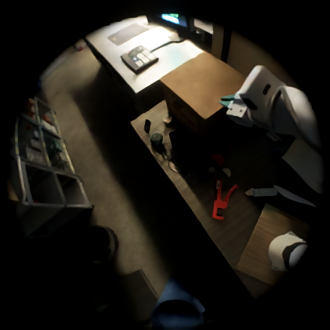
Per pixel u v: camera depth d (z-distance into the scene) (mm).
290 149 243
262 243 560
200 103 527
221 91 525
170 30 936
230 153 674
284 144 581
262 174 638
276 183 248
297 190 210
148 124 764
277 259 487
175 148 744
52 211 1243
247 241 583
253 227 592
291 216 561
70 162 1820
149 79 829
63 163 1707
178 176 706
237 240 592
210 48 818
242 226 602
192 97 540
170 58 847
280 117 205
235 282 1233
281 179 234
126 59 885
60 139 1934
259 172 642
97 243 1598
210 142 719
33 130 1479
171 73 589
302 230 535
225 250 591
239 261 560
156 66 848
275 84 205
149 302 1281
